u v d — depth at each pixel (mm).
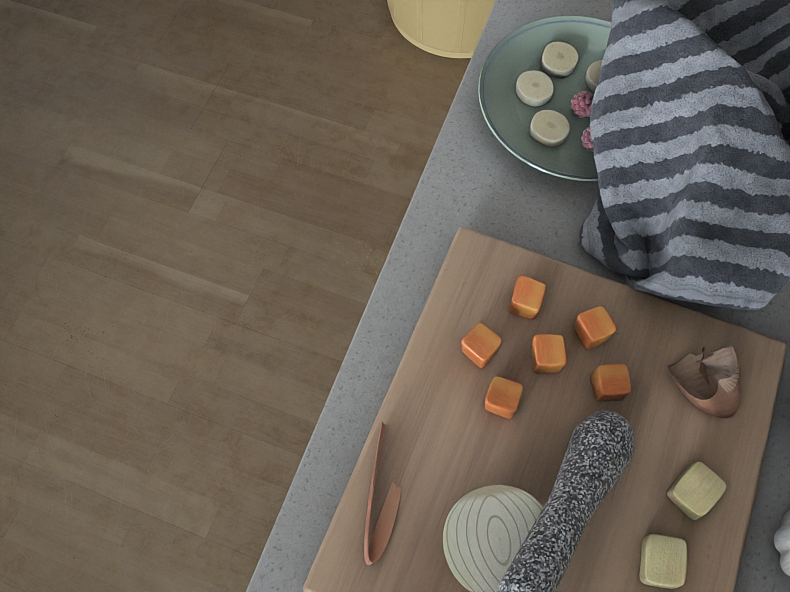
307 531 494
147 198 1642
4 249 1591
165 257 1583
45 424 1437
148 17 1854
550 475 488
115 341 1506
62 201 1639
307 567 484
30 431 1431
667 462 492
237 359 1490
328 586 461
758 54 579
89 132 1714
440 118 1727
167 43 1820
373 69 1785
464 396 510
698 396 510
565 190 600
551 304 538
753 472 489
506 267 550
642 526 475
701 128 522
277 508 1373
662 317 533
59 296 1547
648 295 541
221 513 1370
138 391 1464
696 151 524
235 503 1377
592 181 603
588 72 631
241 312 1531
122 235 1604
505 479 488
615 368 497
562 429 501
